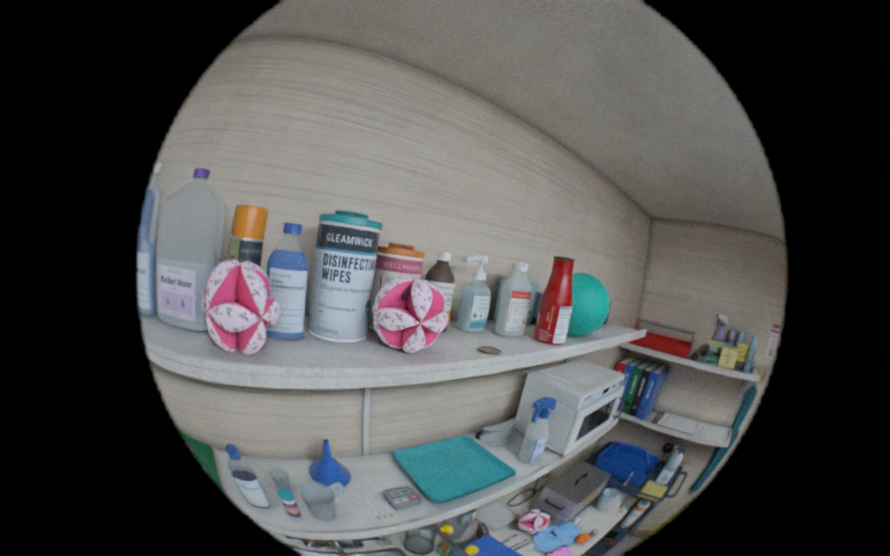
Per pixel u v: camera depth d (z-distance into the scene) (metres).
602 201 1.222
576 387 0.844
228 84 0.357
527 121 0.868
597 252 1.237
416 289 0.458
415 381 0.410
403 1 0.357
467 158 0.770
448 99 0.706
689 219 1.404
